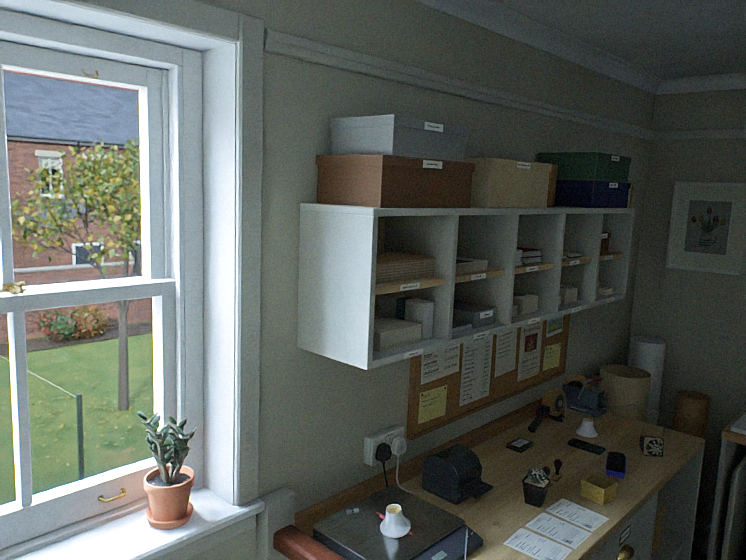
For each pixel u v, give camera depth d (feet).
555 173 6.811
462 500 5.942
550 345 8.520
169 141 4.717
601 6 6.237
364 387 5.819
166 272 4.850
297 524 5.275
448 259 5.212
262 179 4.637
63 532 4.325
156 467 4.855
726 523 8.192
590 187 7.211
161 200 4.773
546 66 7.516
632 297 10.750
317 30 4.836
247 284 4.584
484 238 6.124
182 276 4.716
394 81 5.562
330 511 5.564
